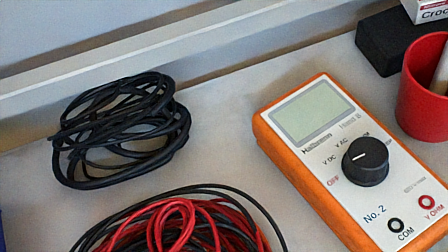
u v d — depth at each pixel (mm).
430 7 494
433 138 468
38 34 452
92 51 410
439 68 448
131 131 516
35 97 405
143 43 410
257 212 457
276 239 442
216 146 498
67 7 440
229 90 533
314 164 428
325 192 417
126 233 402
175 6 482
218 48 548
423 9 494
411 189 409
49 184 492
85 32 469
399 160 423
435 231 392
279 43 577
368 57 529
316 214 451
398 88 515
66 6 439
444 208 398
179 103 501
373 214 400
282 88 528
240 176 478
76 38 470
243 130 505
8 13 425
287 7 425
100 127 452
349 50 547
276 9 422
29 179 497
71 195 483
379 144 407
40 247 458
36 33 450
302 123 451
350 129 443
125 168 494
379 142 408
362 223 397
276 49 583
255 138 499
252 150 492
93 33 473
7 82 400
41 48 465
